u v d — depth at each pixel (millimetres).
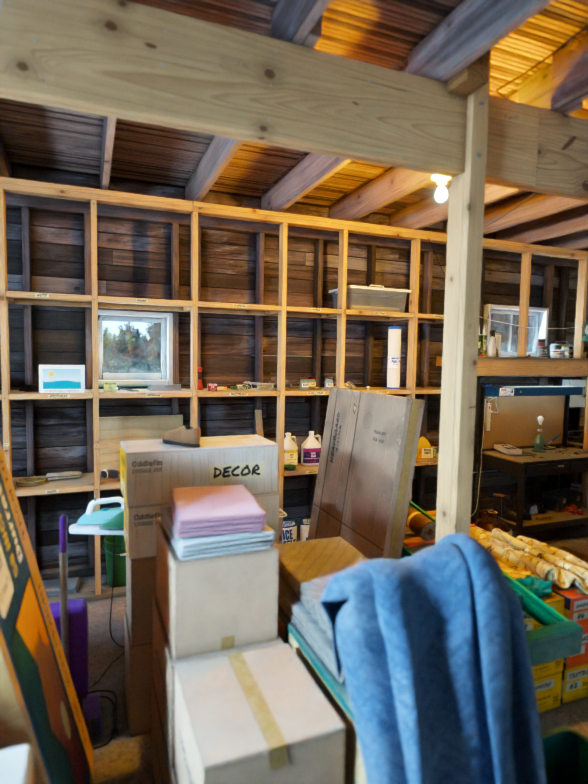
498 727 1292
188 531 1749
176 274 4254
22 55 1608
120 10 1701
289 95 1937
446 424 2387
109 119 2588
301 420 4881
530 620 2590
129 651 2400
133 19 1718
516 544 3178
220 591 1787
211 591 1775
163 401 4392
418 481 5370
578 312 5430
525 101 2579
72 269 4051
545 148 2415
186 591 1742
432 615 1380
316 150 2041
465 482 2341
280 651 1755
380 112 2083
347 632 1317
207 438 2747
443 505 2414
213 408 4557
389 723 1277
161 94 1768
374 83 2063
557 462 4940
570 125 2461
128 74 1725
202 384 4502
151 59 1748
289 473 4276
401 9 2083
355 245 4944
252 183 4218
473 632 1361
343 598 1358
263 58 1889
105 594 3799
